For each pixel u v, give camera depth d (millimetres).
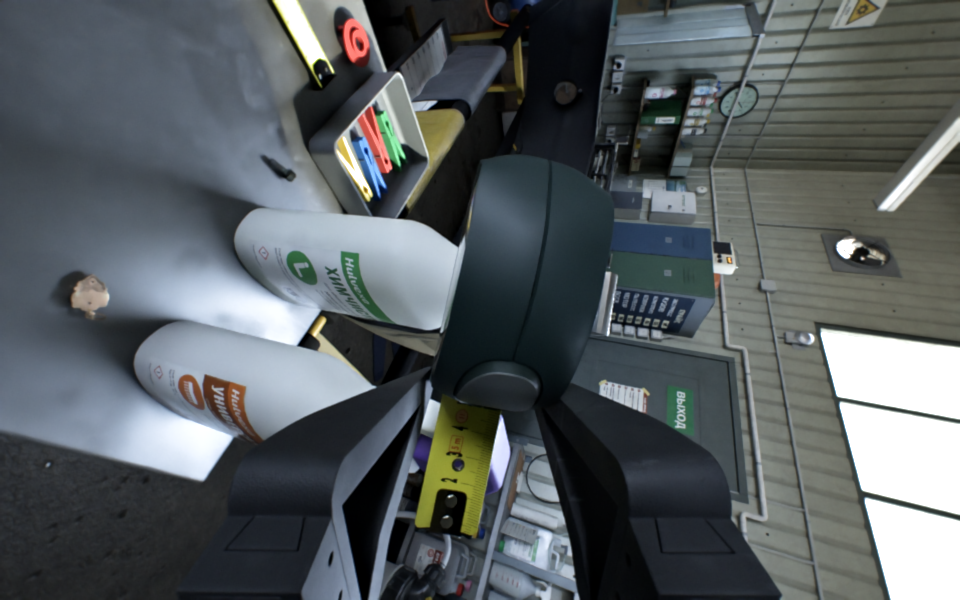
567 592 1789
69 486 847
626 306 2437
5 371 181
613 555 72
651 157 3685
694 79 3037
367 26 385
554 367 87
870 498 1828
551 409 112
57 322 196
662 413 2234
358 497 99
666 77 3086
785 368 2273
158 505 1039
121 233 216
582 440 86
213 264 270
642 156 3708
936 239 2664
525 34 3091
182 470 271
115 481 932
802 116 3013
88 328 208
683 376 2350
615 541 70
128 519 973
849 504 1815
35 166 180
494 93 3111
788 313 2496
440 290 246
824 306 2485
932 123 2801
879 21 2455
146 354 226
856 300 2484
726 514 65
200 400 213
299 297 306
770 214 3072
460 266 85
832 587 1645
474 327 83
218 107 257
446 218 2575
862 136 3006
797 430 2053
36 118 178
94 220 204
